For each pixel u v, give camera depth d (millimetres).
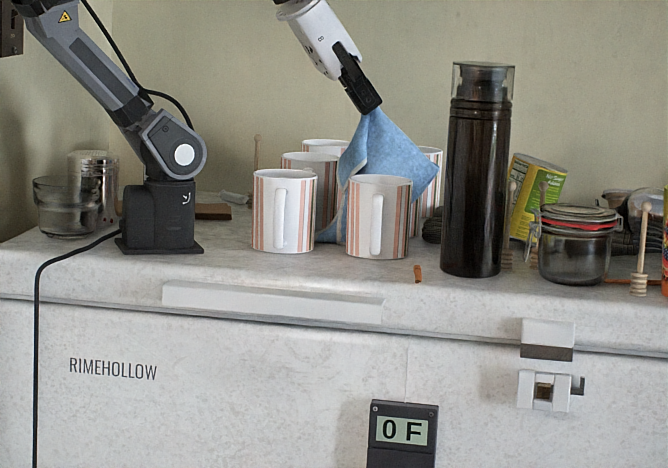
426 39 2289
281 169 1902
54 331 1795
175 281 1744
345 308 1688
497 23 2266
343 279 1728
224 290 1711
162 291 1758
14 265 1784
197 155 1795
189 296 1717
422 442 1719
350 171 1923
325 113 2336
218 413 1778
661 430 1690
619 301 1681
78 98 2237
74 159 1940
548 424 1711
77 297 1780
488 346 1715
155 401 1789
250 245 1889
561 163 2288
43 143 2102
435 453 1732
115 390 1795
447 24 2279
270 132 2357
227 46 2344
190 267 1754
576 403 1701
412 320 1713
